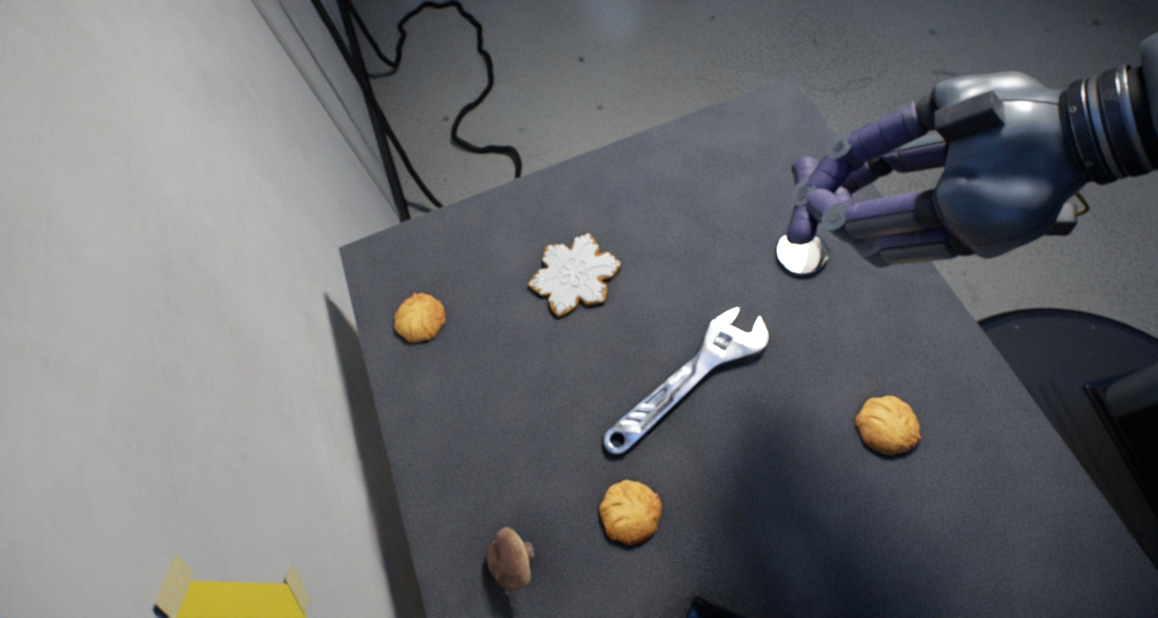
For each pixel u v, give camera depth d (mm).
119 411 363
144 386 394
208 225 562
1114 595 516
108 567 312
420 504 612
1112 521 540
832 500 574
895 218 379
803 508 573
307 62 1222
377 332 699
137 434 371
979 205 344
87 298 373
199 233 540
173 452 397
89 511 314
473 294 707
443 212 760
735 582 553
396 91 1909
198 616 355
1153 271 1412
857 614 532
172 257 483
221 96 711
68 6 469
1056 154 327
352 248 752
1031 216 335
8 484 276
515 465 619
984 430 585
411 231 753
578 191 752
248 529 444
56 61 429
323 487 587
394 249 744
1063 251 1456
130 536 335
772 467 592
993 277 1447
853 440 594
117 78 501
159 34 609
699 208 724
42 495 291
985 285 1441
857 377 620
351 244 754
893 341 632
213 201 591
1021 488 560
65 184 391
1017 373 1091
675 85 1800
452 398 656
